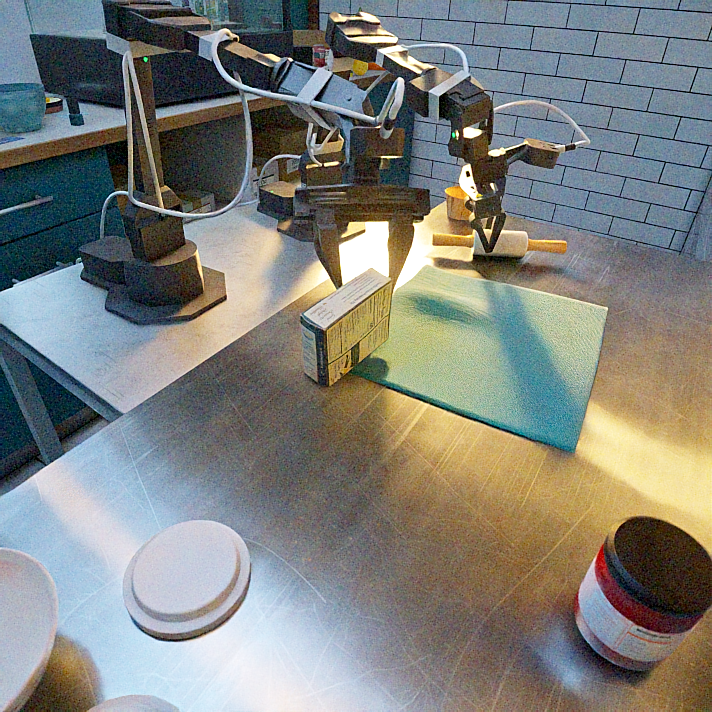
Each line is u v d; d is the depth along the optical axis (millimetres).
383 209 564
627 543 312
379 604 359
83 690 307
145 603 336
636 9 2220
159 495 429
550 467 469
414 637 341
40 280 952
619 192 2614
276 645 334
